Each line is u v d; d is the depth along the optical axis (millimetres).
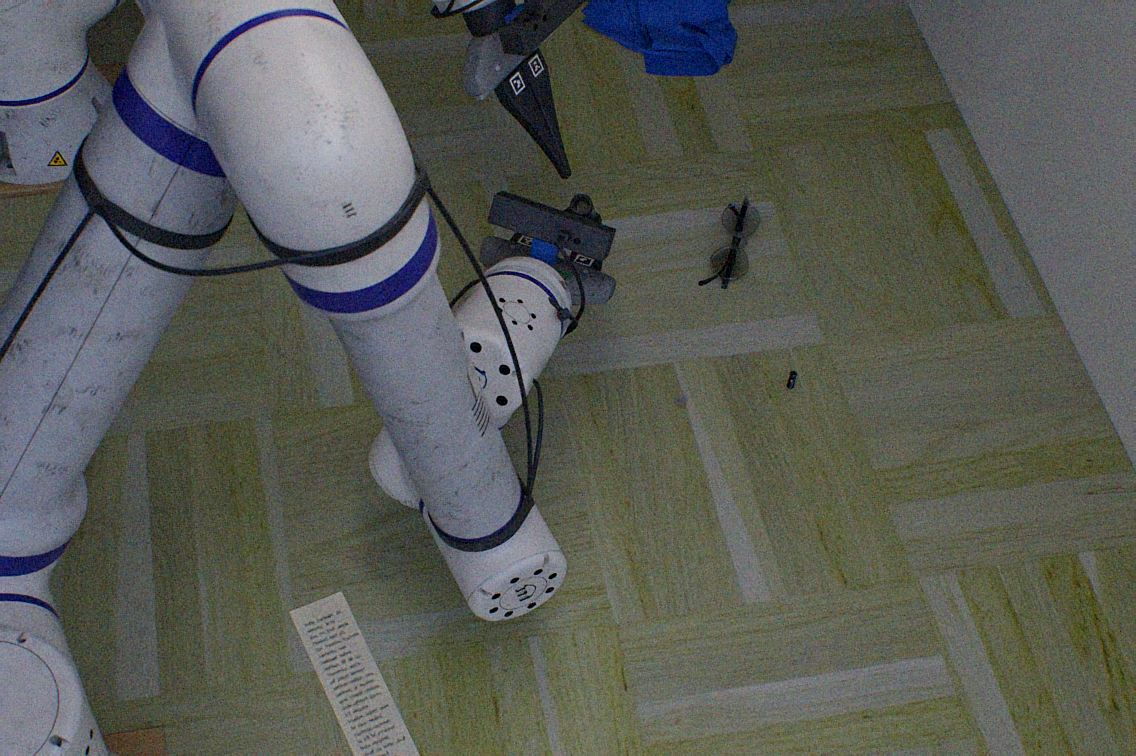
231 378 1858
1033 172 1980
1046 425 1863
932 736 1626
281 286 1942
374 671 1644
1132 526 1785
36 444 1290
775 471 1810
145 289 1210
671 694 1642
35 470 1309
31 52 1882
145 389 1844
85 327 1223
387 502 1766
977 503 1795
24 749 1266
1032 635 1699
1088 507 1797
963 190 2081
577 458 1810
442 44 2208
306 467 1789
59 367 1245
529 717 1621
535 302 1553
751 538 1756
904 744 1619
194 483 1771
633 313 1938
